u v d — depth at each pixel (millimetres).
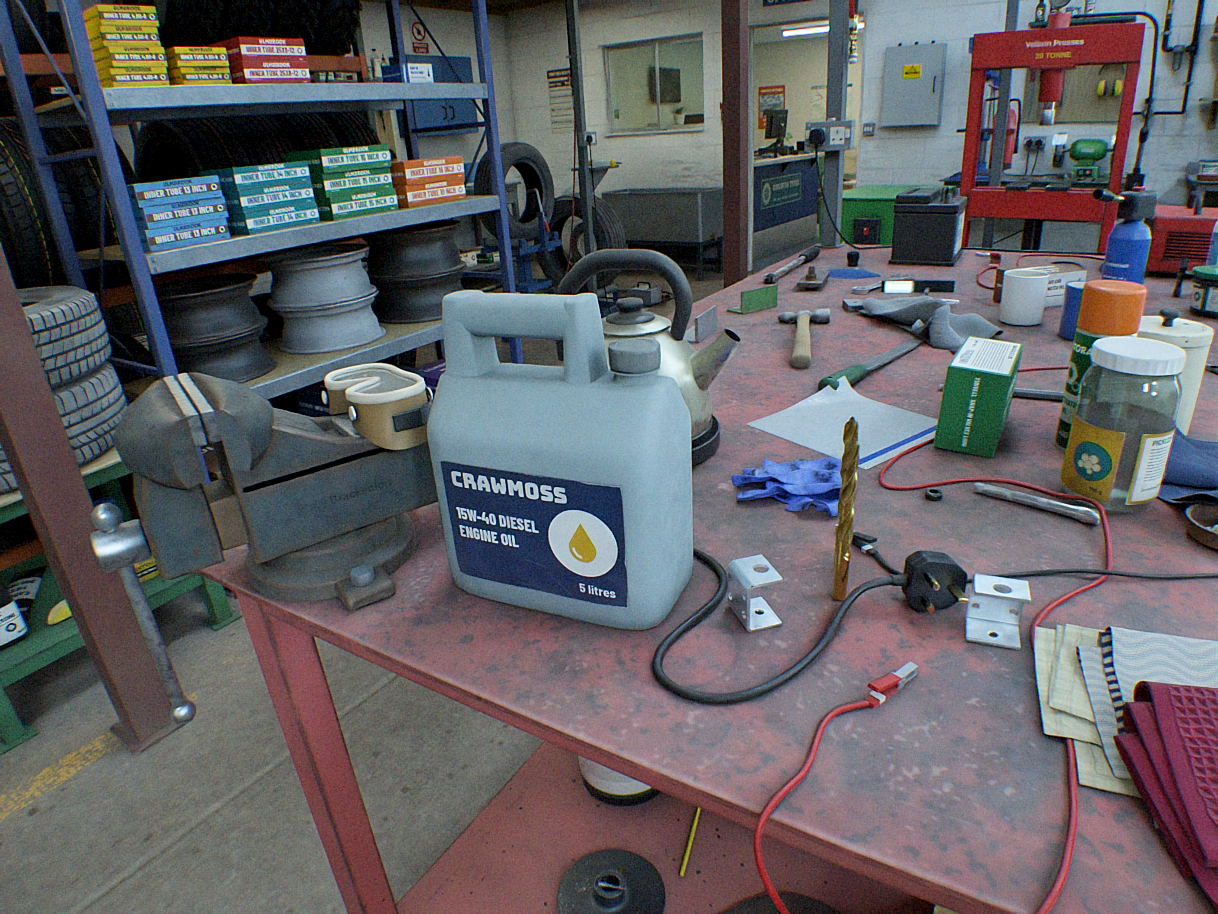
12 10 2089
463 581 667
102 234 1962
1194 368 840
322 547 689
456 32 6685
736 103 3625
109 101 1754
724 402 1098
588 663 577
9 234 2138
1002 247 5466
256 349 2358
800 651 574
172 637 2107
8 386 1359
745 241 3947
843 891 1081
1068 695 493
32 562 2167
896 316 1411
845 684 536
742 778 464
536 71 7179
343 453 683
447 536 657
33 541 2415
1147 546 672
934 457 881
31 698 1877
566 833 1210
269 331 3031
